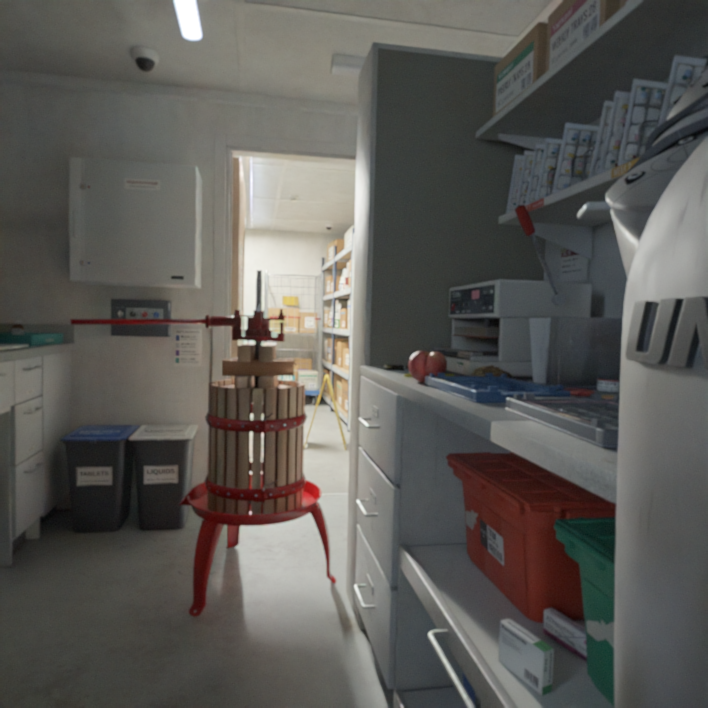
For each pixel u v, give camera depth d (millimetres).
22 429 2323
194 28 2193
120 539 2577
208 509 2109
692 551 129
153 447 2643
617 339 1269
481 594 1131
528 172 1539
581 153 1337
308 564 2360
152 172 2673
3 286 2849
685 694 133
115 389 2977
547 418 787
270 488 2017
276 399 2039
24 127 2824
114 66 2685
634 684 156
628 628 160
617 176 1101
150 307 2899
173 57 2578
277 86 2868
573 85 1403
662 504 140
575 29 1340
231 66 2655
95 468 2606
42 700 1486
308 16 2204
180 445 2664
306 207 5872
